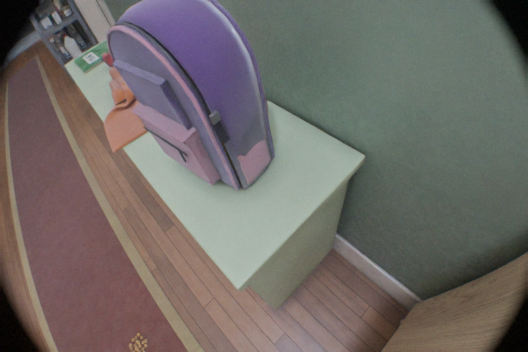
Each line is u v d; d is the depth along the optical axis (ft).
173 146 1.337
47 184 4.856
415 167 1.408
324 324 2.846
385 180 1.690
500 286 1.113
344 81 1.392
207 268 3.433
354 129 1.592
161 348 2.903
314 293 3.060
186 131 1.225
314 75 1.537
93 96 2.637
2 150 6.040
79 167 4.972
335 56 1.320
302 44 1.435
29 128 6.291
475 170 1.111
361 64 1.232
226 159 1.337
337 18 1.150
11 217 4.530
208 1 1.013
